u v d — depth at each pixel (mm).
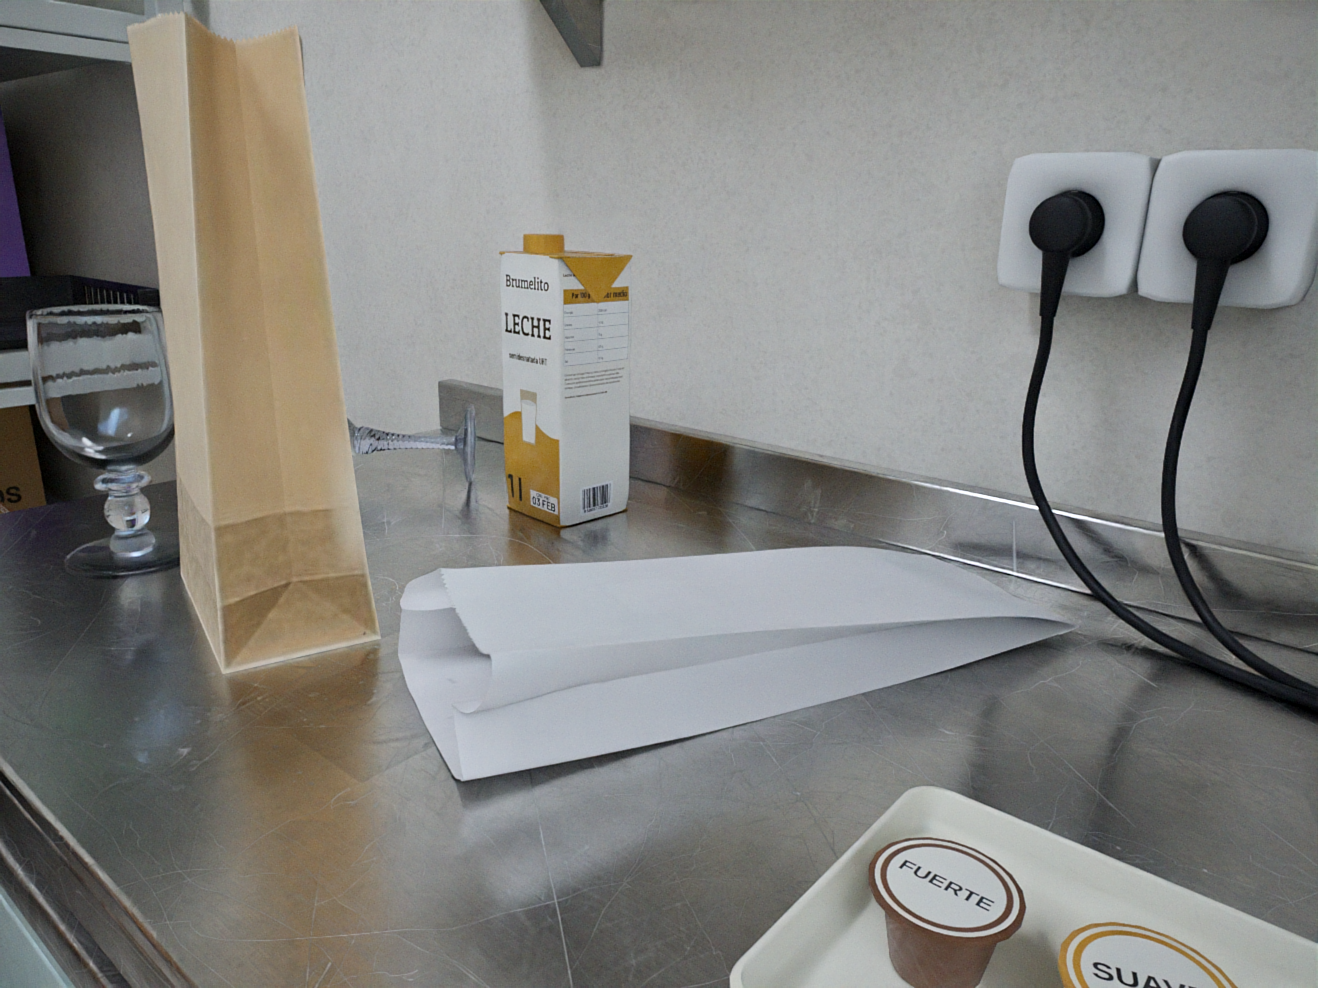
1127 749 408
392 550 622
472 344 989
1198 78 527
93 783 367
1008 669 478
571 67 820
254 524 453
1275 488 546
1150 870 332
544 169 867
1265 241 484
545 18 827
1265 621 515
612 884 319
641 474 796
